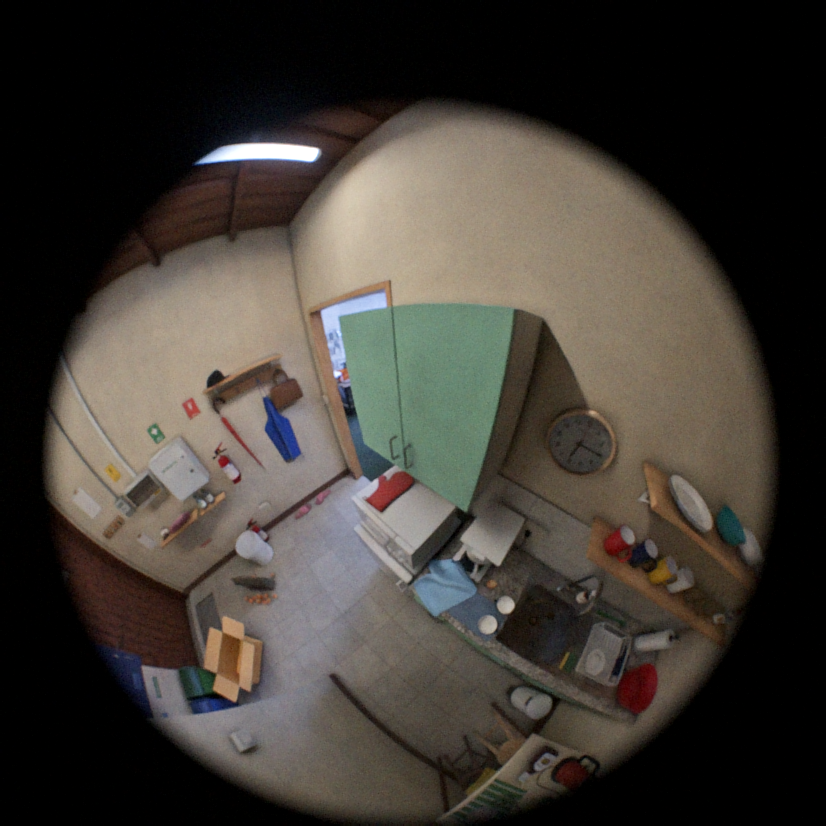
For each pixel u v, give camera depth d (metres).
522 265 0.309
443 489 0.663
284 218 0.536
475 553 0.663
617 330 0.245
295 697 0.474
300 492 2.186
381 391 0.606
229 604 1.239
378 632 1.273
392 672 1.009
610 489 0.453
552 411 0.510
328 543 1.919
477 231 0.303
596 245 0.146
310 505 2.267
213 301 0.661
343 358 5.285
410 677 0.976
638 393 0.277
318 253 0.713
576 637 0.520
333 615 1.364
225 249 0.467
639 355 0.231
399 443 0.705
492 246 0.316
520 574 0.839
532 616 0.773
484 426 0.407
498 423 0.415
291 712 0.356
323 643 1.158
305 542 1.915
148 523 0.739
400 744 0.480
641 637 0.324
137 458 0.596
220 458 1.205
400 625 1.321
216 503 1.278
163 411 0.712
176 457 0.843
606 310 0.238
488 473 0.596
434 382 0.437
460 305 0.280
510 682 0.836
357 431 3.485
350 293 0.781
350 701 0.742
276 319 1.122
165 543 0.835
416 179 0.222
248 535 1.639
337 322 4.508
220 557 1.517
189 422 0.932
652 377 0.227
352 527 2.071
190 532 1.155
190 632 0.813
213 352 0.872
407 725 0.644
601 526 0.492
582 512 0.577
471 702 0.763
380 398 0.633
